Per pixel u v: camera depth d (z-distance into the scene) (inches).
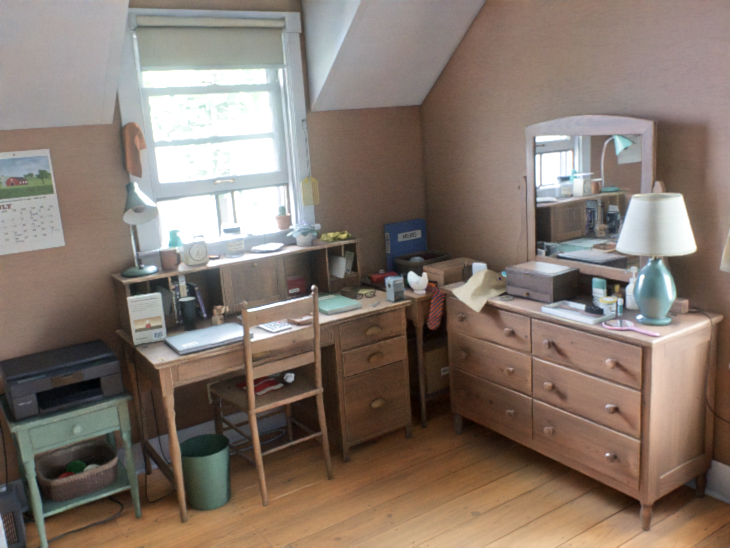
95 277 125.10
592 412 108.70
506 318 121.45
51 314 121.86
